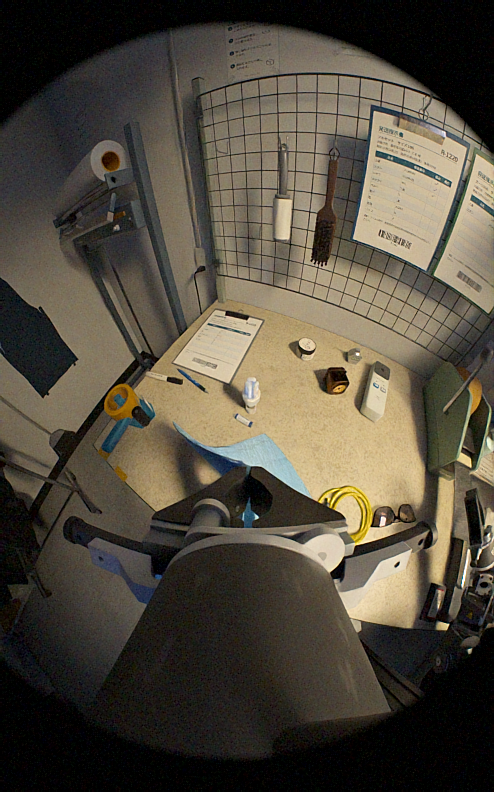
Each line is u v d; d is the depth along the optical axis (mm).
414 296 386
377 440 420
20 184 312
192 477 418
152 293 1068
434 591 165
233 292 783
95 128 294
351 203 325
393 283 407
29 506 947
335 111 155
